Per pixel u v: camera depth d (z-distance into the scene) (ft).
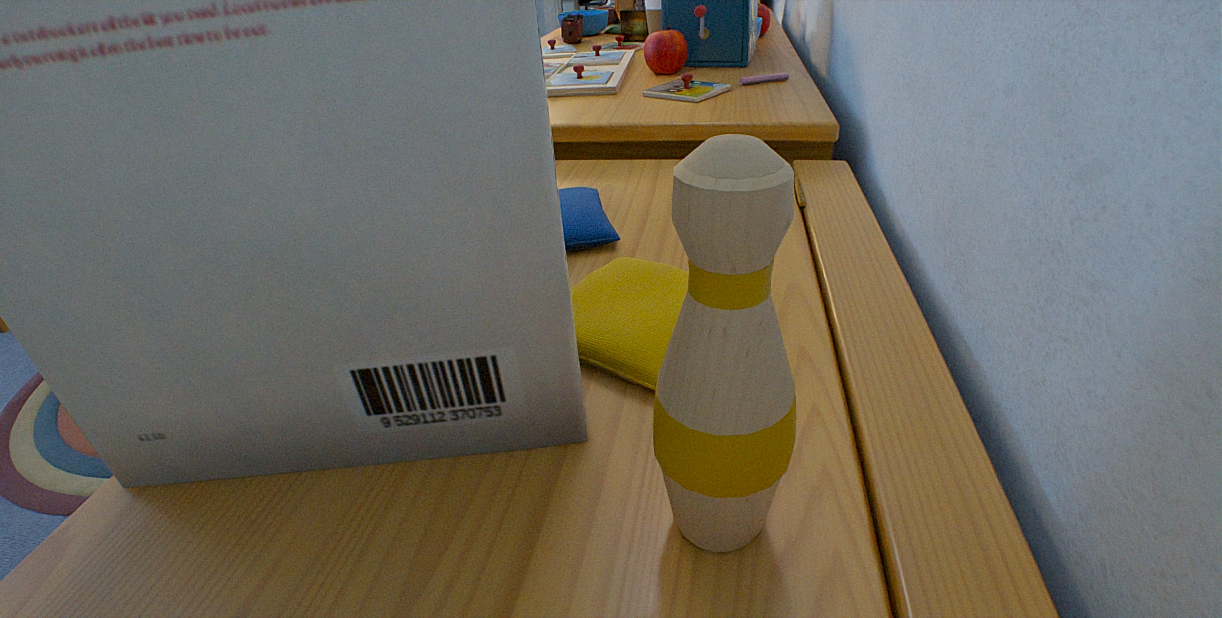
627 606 0.718
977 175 1.126
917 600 0.698
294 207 0.704
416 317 0.804
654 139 2.144
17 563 2.602
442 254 0.760
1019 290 0.951
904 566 0.739
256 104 0.637
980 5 1.103
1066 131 0.815
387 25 0.613
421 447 0.928
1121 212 0.692
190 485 0.912
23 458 3.185
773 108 2.209
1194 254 0.573
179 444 0.873
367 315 0.794
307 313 0.782
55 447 3.256
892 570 0.746
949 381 1.037
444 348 0.836
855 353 1.122
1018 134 0.959
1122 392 0.682
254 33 0.599
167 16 0.579
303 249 0.734
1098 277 0.737
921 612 0.685
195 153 0.655
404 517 0.848
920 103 1.471
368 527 0.834
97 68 0.595
